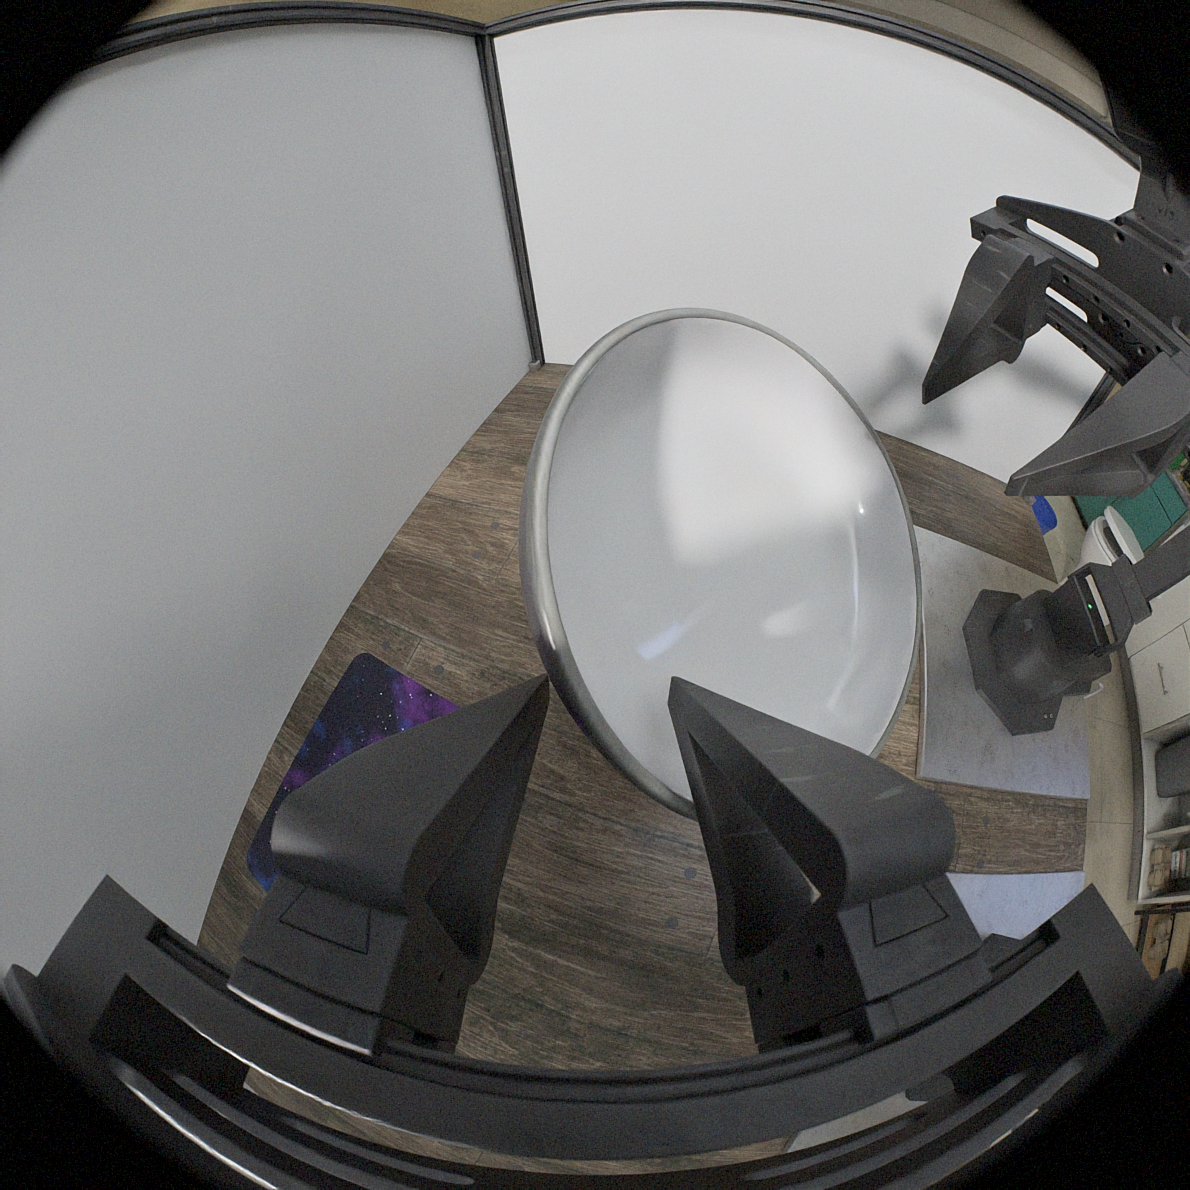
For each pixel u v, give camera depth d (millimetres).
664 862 301
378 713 391
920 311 389
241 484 288
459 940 54
